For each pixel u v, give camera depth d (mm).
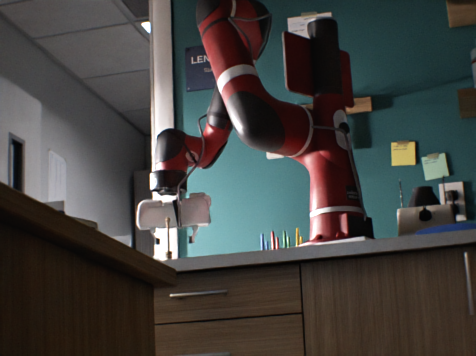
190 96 3074
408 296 2202
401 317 2195
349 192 2387
